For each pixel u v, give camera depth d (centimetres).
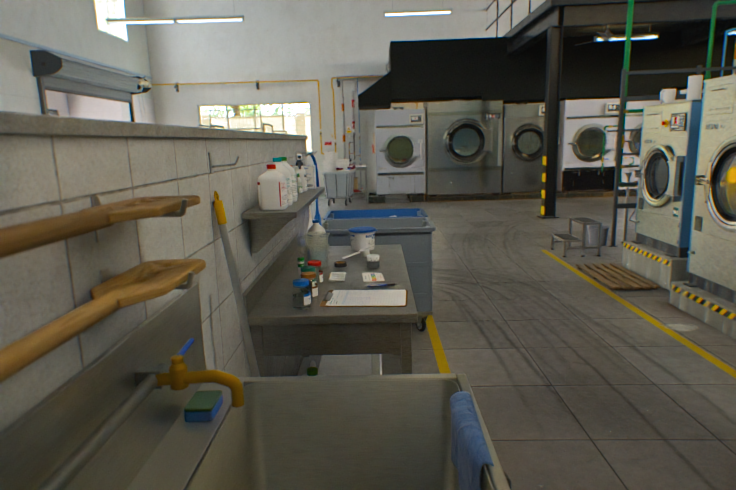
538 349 384.6
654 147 547.0
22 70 975.8
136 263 110.5
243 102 1529.2
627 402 306.3
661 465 249.0
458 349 388.5
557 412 297.2
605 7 935.2
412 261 407.3
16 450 71.6
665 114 534.4
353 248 303.5
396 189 1302.9
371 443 146.5
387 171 1295.5
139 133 110.9
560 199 1269.8
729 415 291.1
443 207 1190.8
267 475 148.7
